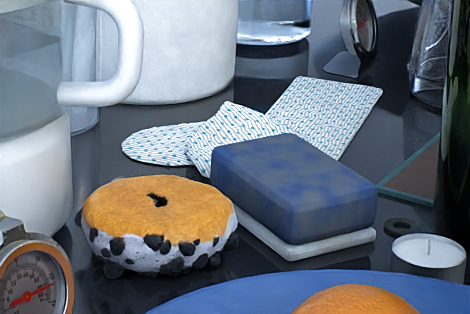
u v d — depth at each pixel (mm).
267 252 701
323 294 579
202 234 658
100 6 632
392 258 674
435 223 741
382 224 737
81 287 659
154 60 889
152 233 649
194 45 896
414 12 1131
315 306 572
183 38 889
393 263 673
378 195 774
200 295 622
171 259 655
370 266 690
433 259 670
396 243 685
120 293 654
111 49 891
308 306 575
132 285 662
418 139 858
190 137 841
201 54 902
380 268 688
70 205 708
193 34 892
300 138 762
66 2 641
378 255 702
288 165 723
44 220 677
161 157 809
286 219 684
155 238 648
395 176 794
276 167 719
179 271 657
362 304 564
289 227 684
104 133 851
